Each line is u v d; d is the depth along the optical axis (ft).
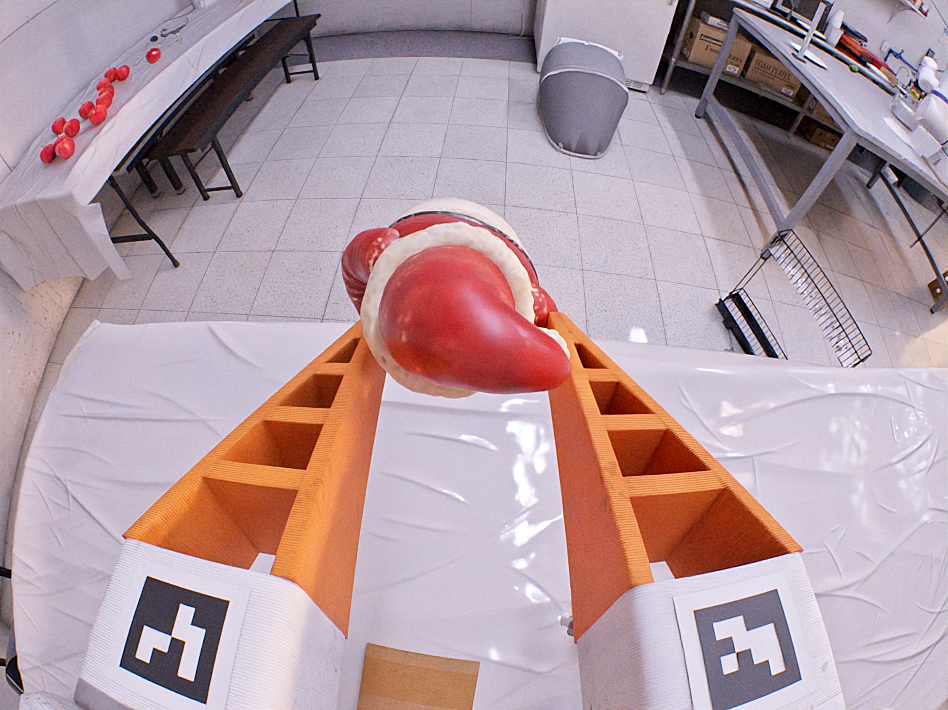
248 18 4.540
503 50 7.964
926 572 1.228
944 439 1.610
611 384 0.250
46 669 0.912
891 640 1.090
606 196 5.704
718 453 1.612
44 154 2.580
